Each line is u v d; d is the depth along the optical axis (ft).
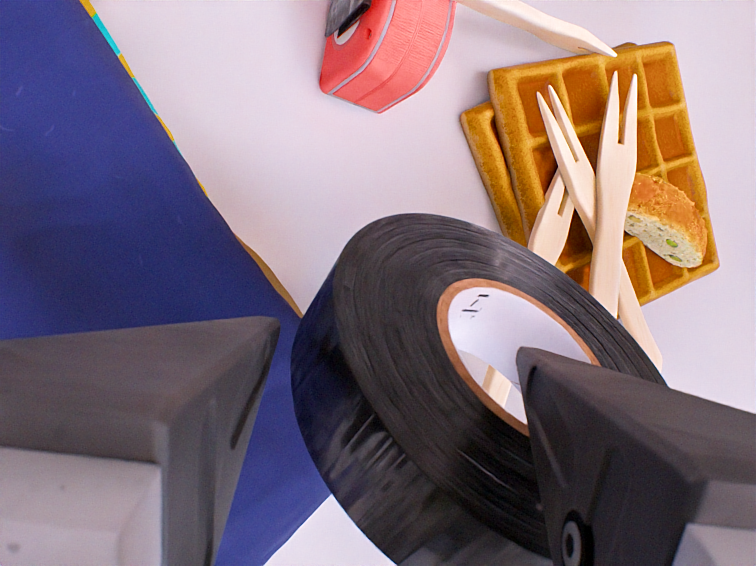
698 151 1.560
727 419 0.222
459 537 0.281
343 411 0.304
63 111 0.779
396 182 1.124
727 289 1.606
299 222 1.030
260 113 1.001
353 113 1.084
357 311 0.331
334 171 1.063
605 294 1.152
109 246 0.798
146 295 0.813
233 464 0.258
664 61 1.365
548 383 0.291
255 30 1.000
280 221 1.013
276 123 1.014
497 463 0.301
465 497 0.276
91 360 0.198
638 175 1.205
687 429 0.200
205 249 0.800
